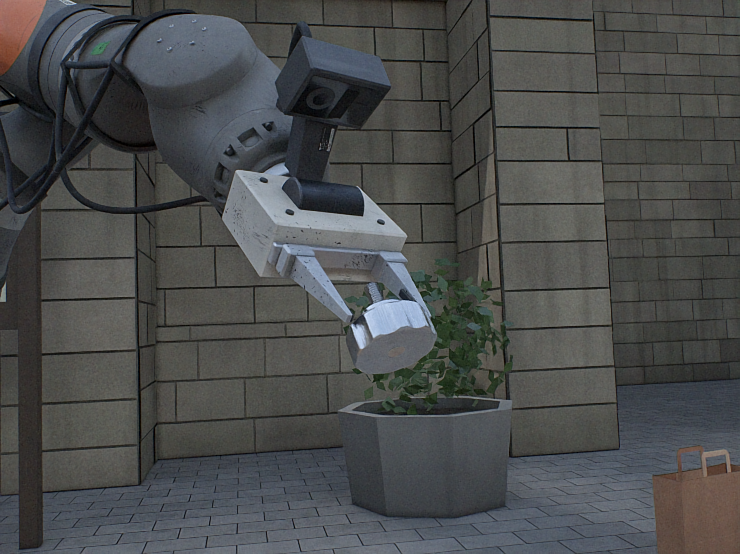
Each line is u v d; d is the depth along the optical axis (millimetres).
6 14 771
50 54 744
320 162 530
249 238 485
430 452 3847
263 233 469
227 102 571
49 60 745
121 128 716
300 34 538
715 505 2909
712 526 2890
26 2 773
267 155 543
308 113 502
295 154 523
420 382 4587
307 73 471
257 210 477
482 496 3946
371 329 415
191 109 573
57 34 746
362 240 496
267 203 475
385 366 445
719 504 2919
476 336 4175
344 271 504
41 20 759
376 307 422
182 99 568
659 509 2930
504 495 4036
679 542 2840
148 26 613
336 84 485
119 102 690
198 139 571
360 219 509
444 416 3826
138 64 586
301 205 485
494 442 3979
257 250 475
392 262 497
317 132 519
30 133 879
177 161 602
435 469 3847
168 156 610
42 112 888
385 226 514
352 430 4129
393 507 3908
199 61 563
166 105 577
